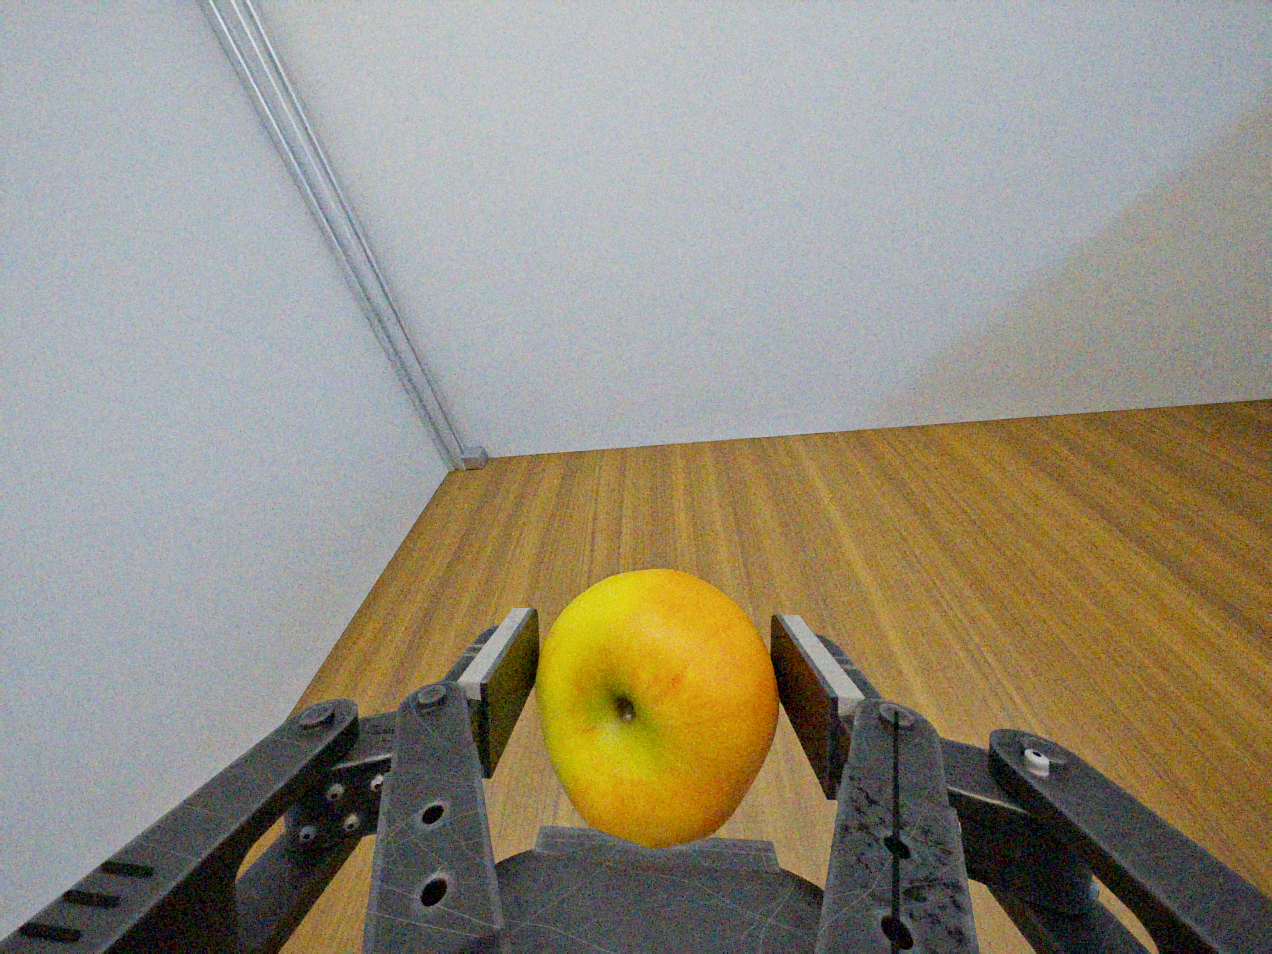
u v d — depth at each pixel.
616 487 0.529
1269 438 0.436
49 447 0.224
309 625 0.371
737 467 0.526
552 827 0.053
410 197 0.415
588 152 0.381
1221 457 0.424
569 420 0.576
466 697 0.082
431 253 0.447
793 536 0.422
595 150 0.380
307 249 0.397
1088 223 0.388
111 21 0.263
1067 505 0.404
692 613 0.097
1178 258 0.401
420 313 0.492
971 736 0.268
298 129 0.364
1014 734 0.065
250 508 0.327
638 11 0.322
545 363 0.522
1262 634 0.291
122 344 0.257
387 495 0.483
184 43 0.304
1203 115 0.336
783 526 0.435
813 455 0.523
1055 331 0.452
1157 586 0.328
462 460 0.601
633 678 0.092
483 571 0.446
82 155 0.245
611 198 0.403
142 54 0.278
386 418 0.490
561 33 0.333
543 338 0.501
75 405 0.235
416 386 0.531
